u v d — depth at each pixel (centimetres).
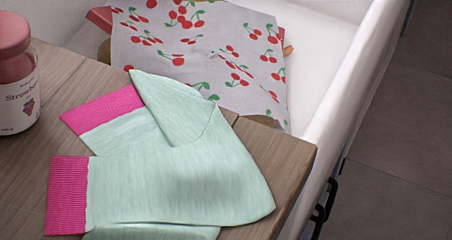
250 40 130.5
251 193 77.8
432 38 260.4
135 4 131.1
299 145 84.6
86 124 83.0
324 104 96.3
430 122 230.8
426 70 248.2
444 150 223.1
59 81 87.6
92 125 83.0
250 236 75.3
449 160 220.4
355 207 204.4
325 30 140.5
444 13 271.6
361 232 198.7
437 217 204.9
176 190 75.6
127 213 74.1
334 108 95.9
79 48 129.6
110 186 76.7
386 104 234.3
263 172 81.3
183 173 76.6
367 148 220.2
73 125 82.7
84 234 73.2
